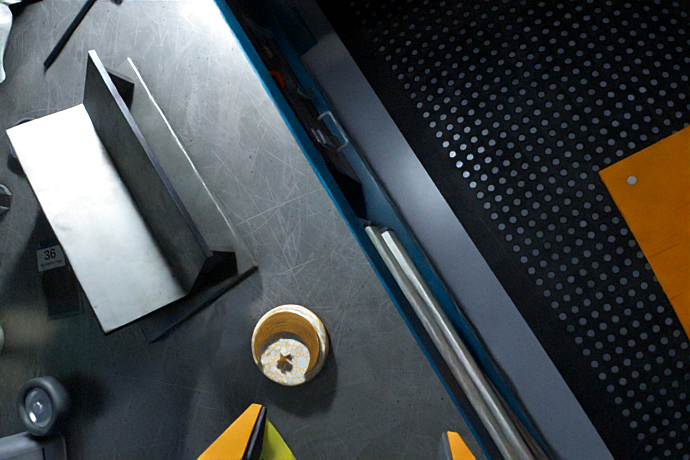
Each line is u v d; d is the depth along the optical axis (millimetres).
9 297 683
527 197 1388
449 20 1466
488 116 1429
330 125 1264
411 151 1479
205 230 599
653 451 1259
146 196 589
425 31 1482
